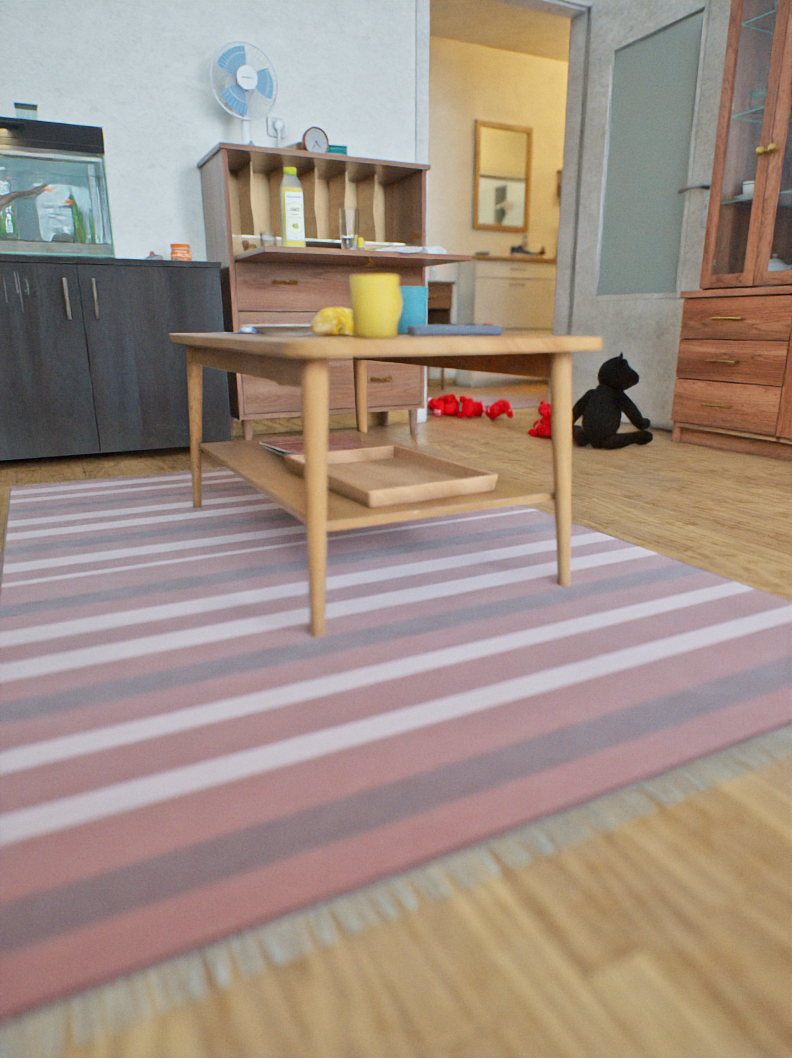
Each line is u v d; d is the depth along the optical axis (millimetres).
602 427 2829
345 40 3029
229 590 1339
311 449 1066
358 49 3063
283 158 2722
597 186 3574
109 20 2635
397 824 711
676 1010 522
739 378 2705
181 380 2696
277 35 2905
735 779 789
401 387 3148
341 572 1435
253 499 2037
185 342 1619
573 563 1486
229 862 660
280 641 1123
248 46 2867
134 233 2859
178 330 2645
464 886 640
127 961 557
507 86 5434
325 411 1062
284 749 837
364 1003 529
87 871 649
